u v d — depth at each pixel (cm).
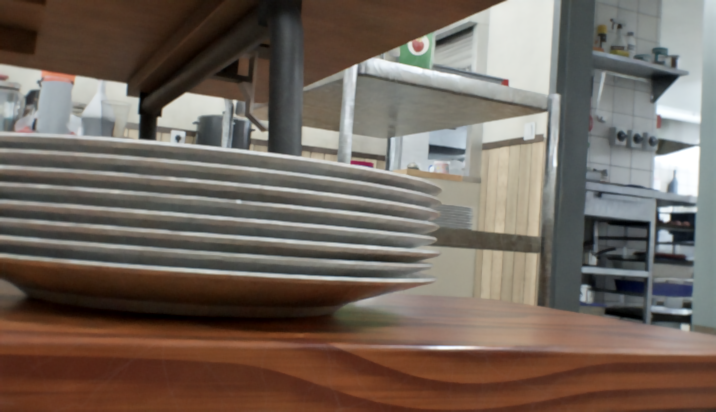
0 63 114.1
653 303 469.4
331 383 27.2
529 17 412.7
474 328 36.5
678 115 830.6
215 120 455.5
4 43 91.4
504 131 423.1
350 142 148.7
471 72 183.2
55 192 27.5
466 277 432.8
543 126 392.1
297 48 60.3
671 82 469.2
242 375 25.9
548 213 172.0
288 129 59.7
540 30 402.7
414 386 28.6
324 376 27.1
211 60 79.1
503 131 423.9
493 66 439.6
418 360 28.7
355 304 45.6
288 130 59.7
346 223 30.9
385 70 153.4
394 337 30.4
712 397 35.0
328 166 29.5
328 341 27.6
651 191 412.3
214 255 27.5
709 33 291.3
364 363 27.8
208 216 27.4
